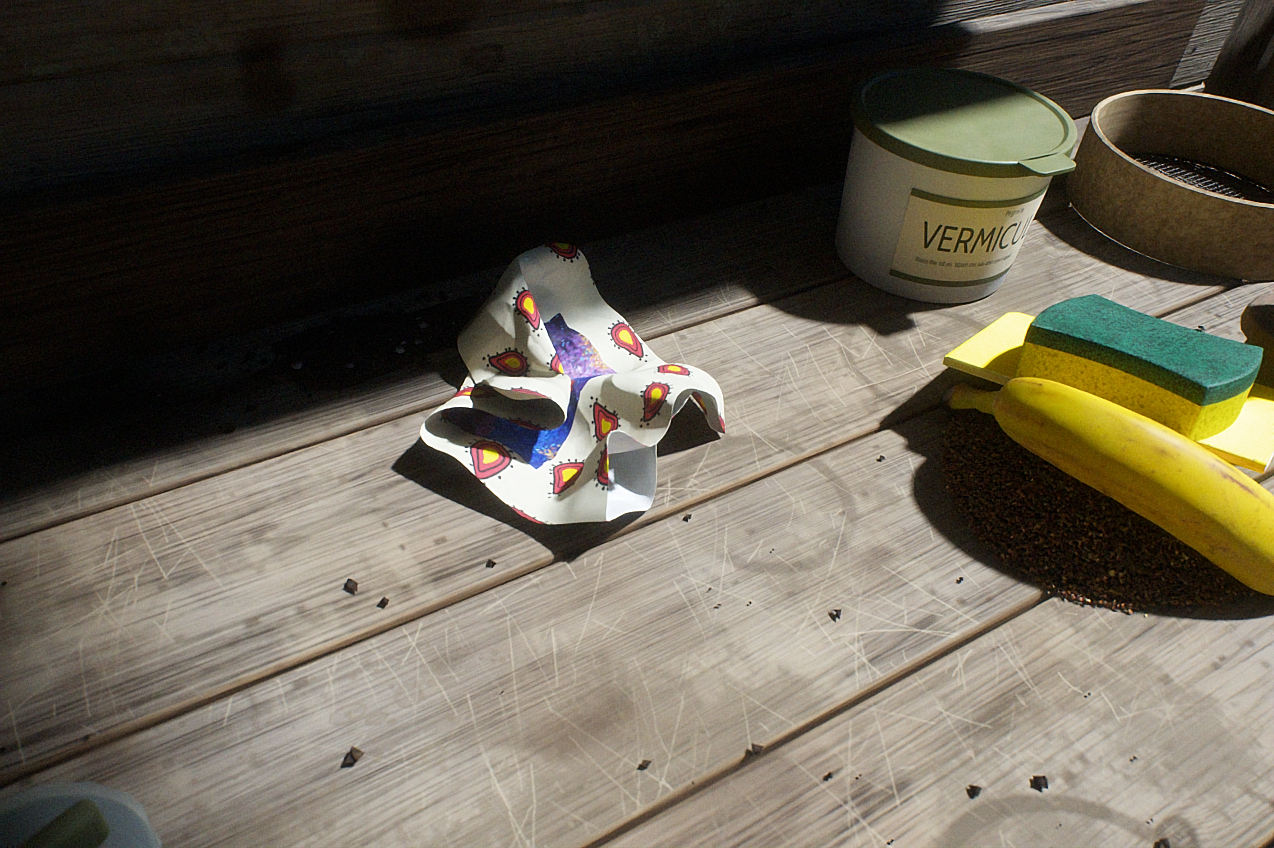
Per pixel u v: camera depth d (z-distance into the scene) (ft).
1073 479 1.462
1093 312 1.564
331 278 1.740
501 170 1.789
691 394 1.531
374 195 1.687
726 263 1.991
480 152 1.744
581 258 1.719
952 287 1.900
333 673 1.234
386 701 1.210
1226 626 1.386
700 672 1.271
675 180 2.021
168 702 1.188
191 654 1.239
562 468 1.516
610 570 1.386
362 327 1.736
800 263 2.010
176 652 1.240
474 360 1.627
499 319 1.604
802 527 1.471
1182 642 1.359
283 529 1.400
